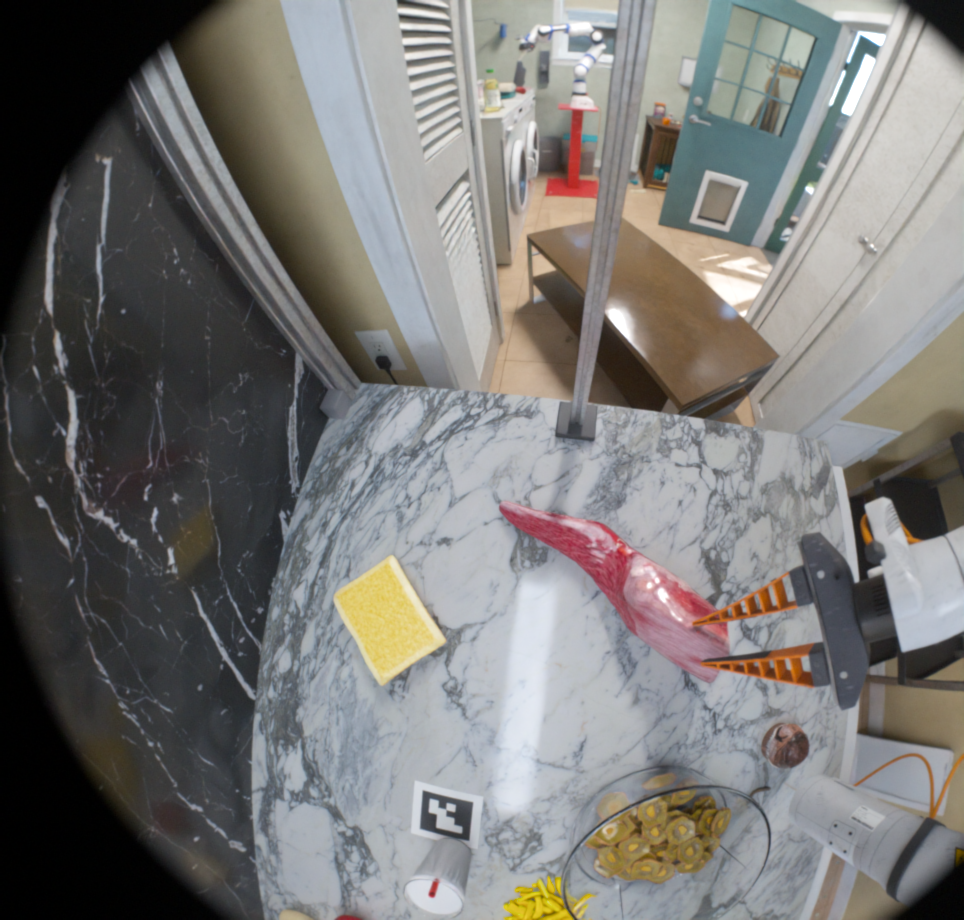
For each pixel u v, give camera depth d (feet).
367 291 1.601
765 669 0.733
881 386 1.896
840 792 0.699
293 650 1.120
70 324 0.260
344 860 0.668
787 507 1.505
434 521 1.432
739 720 1.073
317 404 1.528
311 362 1.375
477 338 4.089
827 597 0.615
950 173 1.029
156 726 0.432
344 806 0.819
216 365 0.852
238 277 0.846
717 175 6.043
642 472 1.567
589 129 8.535
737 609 0.852
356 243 1.303
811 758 0.944
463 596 1.301
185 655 0.666
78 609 0.290
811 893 0.530
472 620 1.260
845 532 1.455
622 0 0.235
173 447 0.704
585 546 1.302
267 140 0.709
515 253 6.808
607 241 0.754
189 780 0.456
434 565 1.349
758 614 0.770
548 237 4.714
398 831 0.801
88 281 0.278
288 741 0.918
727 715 1.087
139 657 0.466
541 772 0.991
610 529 1.356
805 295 3.570
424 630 1.156
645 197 8.684
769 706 1.090
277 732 0.927
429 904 0.487
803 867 0.636
